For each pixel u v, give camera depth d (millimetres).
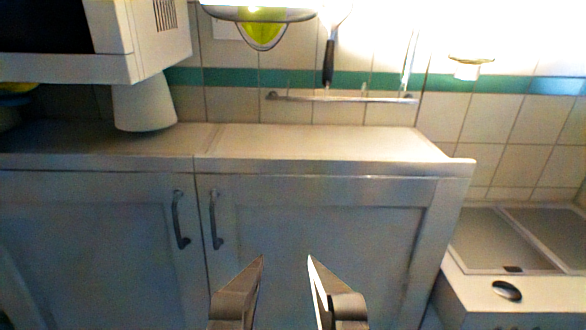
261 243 710
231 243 707
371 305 814
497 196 1032
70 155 603
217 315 174
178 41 662
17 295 777
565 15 778
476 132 923
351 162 618
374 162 619
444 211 673
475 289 701
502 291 694
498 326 673
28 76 452
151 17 523
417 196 654
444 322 737
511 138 934
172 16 623
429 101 877
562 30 794
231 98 865
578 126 919
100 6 411
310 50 809
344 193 648
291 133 840
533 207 1000
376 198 655
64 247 707
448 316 720
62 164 611
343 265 746
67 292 776
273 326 849
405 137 836
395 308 830
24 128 818
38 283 760
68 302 793
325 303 196
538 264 769
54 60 442
